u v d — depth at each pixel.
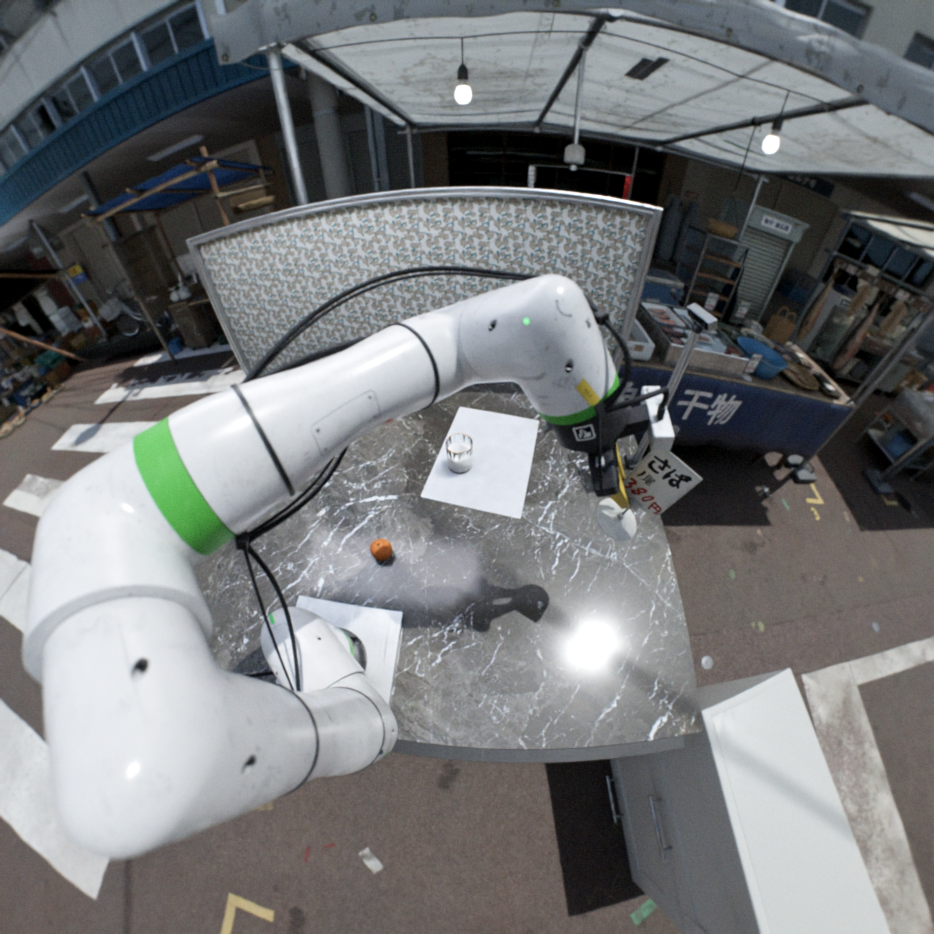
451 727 0.568
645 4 0.375
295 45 0.602
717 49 0.516
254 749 0.129
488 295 0.305
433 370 0.325
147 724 0.085
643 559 0.804
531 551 0.838
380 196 0.811
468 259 0.996
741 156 1.554
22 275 2.400
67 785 0.054
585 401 0.308
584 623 0.707
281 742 0.156
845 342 1.312
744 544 1.619
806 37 0.313
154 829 0.062
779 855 0.310
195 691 0.116
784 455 1.923
